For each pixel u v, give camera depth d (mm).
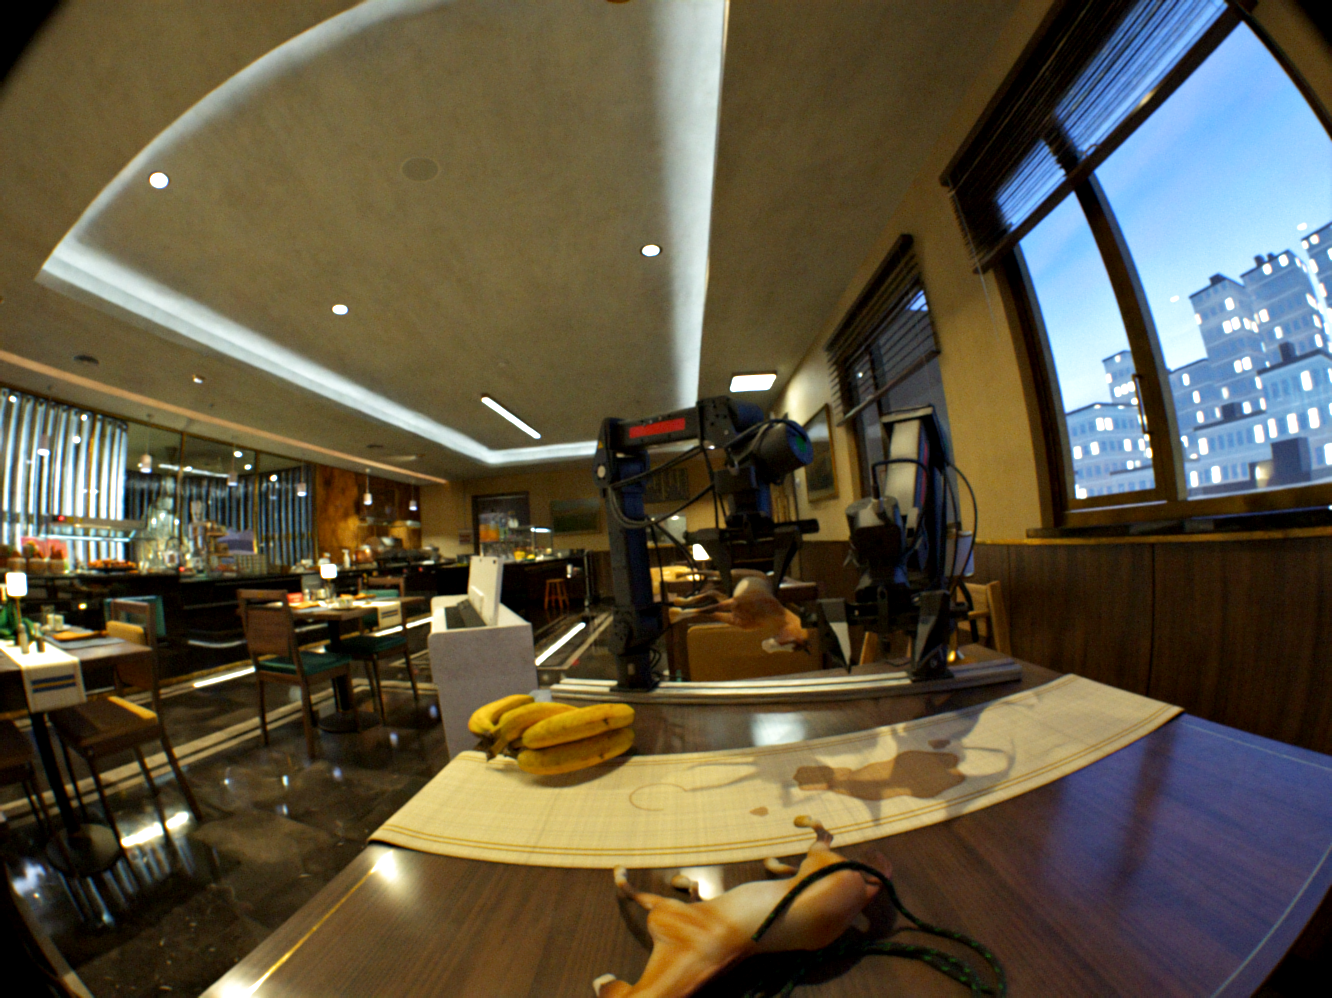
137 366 1966
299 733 2130
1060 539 1141
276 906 754
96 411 2157
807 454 621
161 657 2360
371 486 7289
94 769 584
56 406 1734
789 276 2586
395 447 5770
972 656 767
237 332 2497
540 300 3105
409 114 1321
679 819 416
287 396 3349
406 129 1395
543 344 3858
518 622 1641
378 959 187
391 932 219
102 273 1206
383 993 157
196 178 1102
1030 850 254
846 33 962
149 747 1358
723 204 1908
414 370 3977
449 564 8479
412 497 8716
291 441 4703
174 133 804
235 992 96
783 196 1852
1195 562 644
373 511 7305
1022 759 398
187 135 860
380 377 3985
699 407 703
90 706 768
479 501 9039
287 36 618
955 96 1146
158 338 1801
